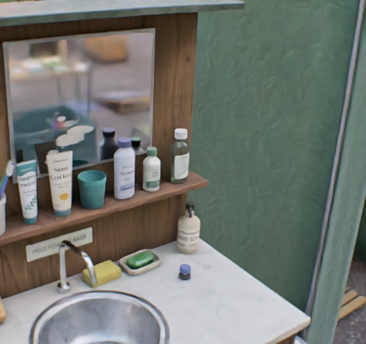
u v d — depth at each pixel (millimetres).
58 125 1393
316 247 1988
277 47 1944
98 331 1542
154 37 1470
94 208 1469
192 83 1616
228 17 2118
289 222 2088
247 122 2164
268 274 2254
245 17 2042
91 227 1587
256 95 2089
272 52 1969
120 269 1601
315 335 2218
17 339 1347
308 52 1833
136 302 1514
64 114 1392
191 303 1519
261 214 2215
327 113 1820
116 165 1488
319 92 1832
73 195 1509
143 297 1533
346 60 1708
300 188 2002
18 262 1479
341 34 1703
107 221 1614
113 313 1536
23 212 1372
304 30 1825
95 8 1209
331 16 1720
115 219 1630
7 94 1282
